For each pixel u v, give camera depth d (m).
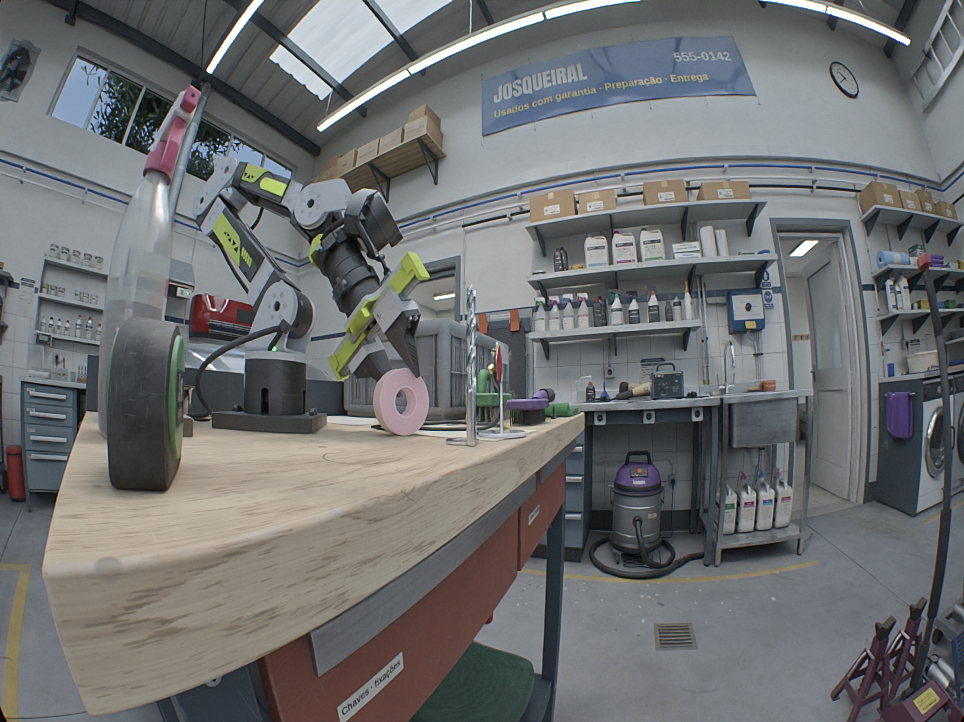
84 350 1.585
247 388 0.364
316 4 2.503
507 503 0.335
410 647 0.212
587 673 1.015
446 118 3.493
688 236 2.348
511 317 2.873
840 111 1.573
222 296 3.261
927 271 0.302
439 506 0.192
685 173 2.372
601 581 1.712
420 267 0.387
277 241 4.043
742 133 2.129
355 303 0.394
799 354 4.571
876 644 0.297
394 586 0.164
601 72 2.720
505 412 0.686
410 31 3.199
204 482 0.121
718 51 2.189
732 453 2.078
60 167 1.041
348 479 0.171
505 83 3.179
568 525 1.987
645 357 2.450
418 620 0.225
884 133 1.271
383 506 0.146
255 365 0.364
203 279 3.001
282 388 0.378
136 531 0.057
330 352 3.947
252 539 0.084
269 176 0.402
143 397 0.090
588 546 2.215
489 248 3.109
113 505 0.063
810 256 3.727
